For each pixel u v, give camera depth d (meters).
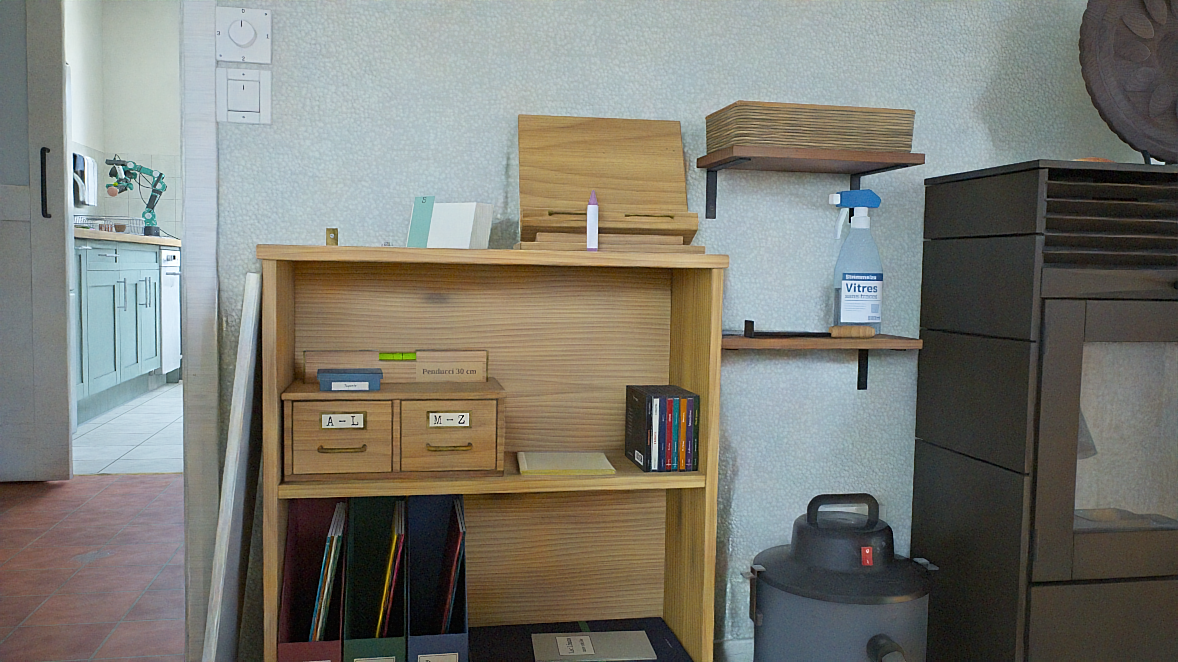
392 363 1.568
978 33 1.842
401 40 1.638
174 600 2.177
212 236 1.588
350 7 1.618
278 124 1.609
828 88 1.791
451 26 1.652
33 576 2.324
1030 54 1.866
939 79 1.833
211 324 1.597
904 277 1.847
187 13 1.560
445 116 1.661
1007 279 1.505
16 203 3.209
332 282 1.622
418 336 1.656
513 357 1.690
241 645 1.656
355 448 1.417
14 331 3.245
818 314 1.818
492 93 1.673
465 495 1.691
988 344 1.553
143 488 3.246
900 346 1.675
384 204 1.651
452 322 1.665
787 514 1.835
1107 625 1.509
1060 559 1.485
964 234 1.621
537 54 1.683
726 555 1.816
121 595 2.203
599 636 1.658
